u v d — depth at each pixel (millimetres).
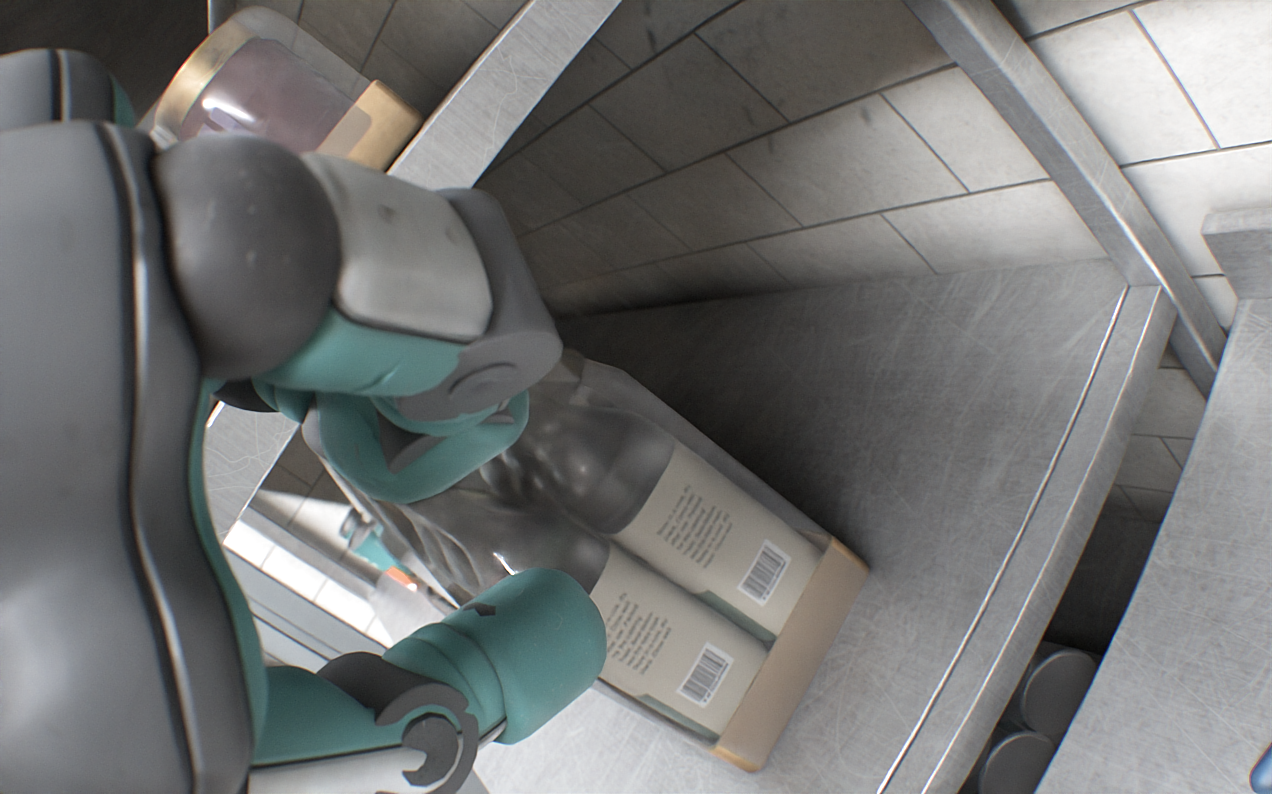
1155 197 467
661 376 979
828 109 596
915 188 617
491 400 124
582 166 912
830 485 625
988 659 426
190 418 80
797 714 511
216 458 273
